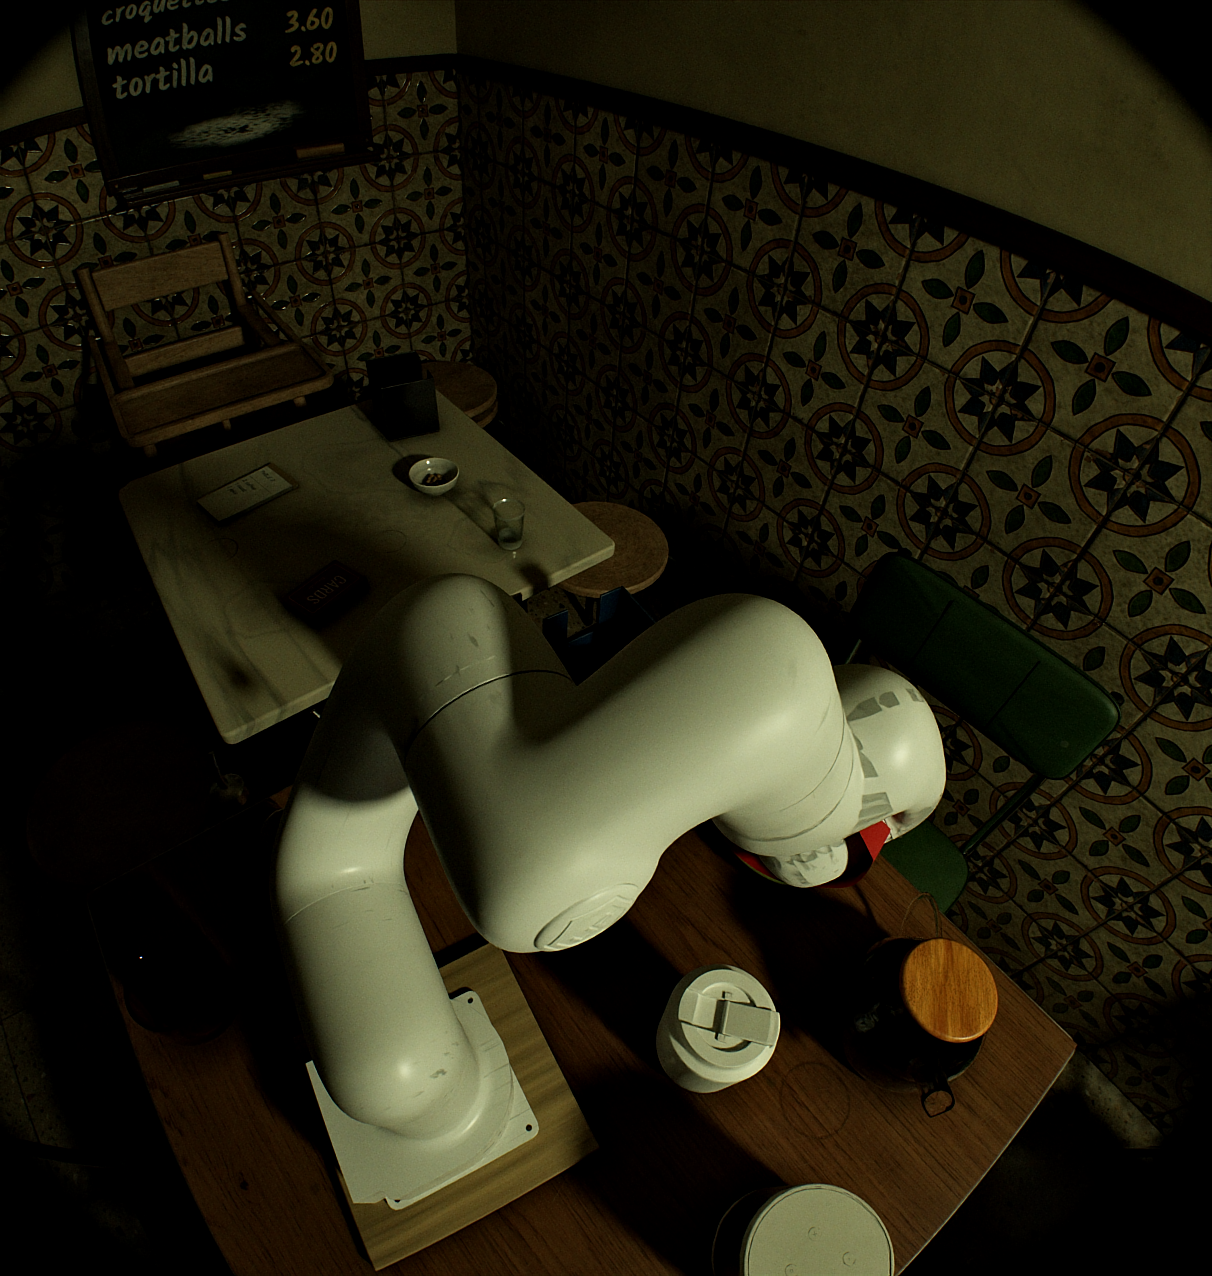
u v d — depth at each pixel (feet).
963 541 3.380
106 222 4.335
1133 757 3.036
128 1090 3.571
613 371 5.160
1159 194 2.075
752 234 3.629
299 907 1.207
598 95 4.004
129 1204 3.133
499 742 0.791
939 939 1.758
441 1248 1.533
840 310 3.402
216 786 1.886
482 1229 1.570
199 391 4.054
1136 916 3.303
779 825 0.938
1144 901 3.234
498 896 0.722
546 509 3.580
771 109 3.187
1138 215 2.170
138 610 6.145
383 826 1.246
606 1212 1.613
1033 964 4.052
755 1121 1.775
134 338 4.939
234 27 3.971
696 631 0.778
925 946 1.745
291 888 1.225
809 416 3.854
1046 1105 3.733
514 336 6.125
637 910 2.179
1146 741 2.953
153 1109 2.432
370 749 1.084
